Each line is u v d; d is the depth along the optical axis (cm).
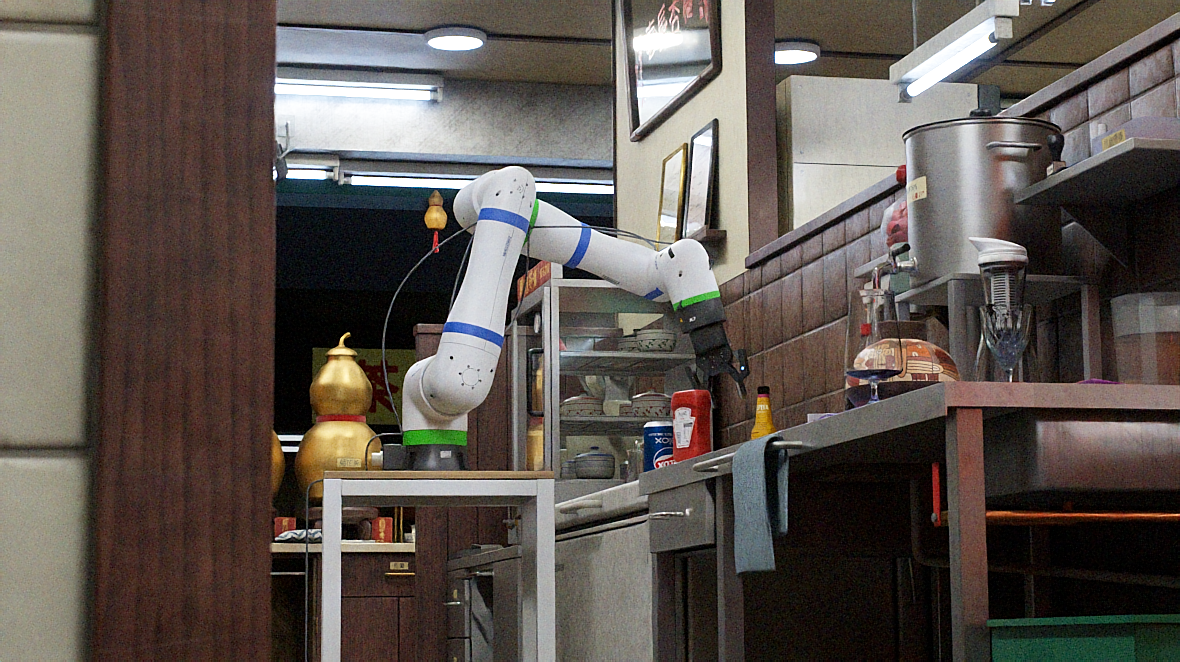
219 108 83.6
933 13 775.3
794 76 598.9
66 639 81.0
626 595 455.5
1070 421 294.2
